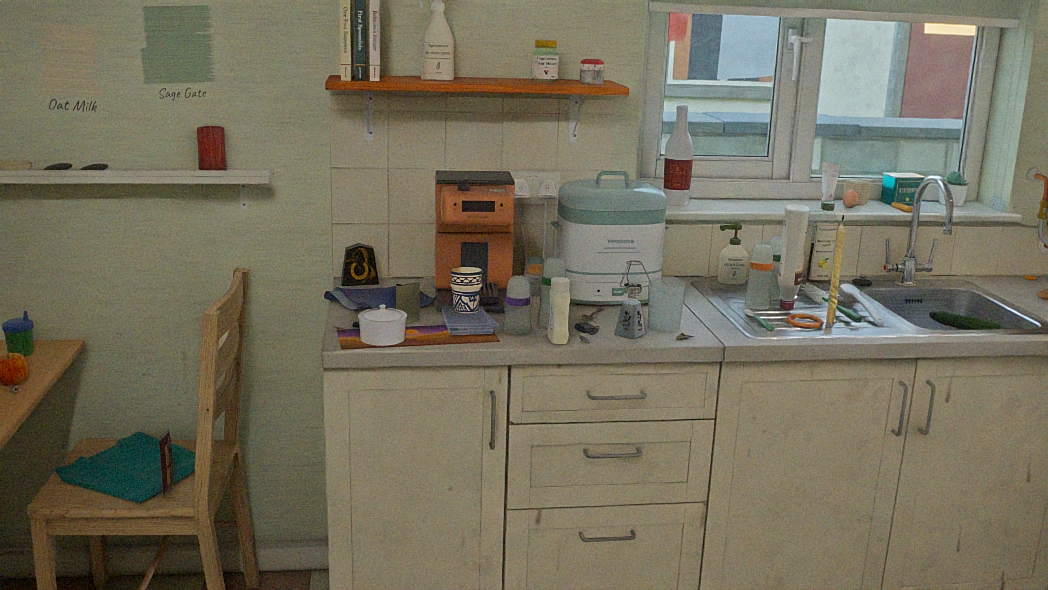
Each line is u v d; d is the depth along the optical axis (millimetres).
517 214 2816
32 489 2860
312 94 2658
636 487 2456
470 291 2416
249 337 2820
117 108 2600
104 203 2663
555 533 2466
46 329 2736
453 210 2459
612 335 2409
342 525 2380
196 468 2410
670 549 2523
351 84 2452
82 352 2768
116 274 2721
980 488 2603
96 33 2541
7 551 2887
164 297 2756
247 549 2889
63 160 2618
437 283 2641
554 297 2304
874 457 2532
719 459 2469
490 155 2759
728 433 2452
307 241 2766
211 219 2714
